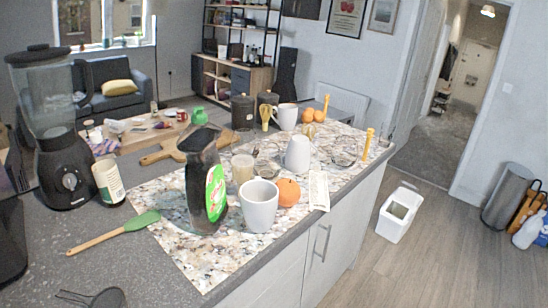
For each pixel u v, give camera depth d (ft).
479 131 7.363
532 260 5.886
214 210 1.560
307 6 8.709
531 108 6.389
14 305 0.582
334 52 9.098
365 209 3.843
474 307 4.423
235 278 1.347
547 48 5.660
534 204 6.336
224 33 11.852
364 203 3.641
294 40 9.809
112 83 7.001
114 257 1.148
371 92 8.871
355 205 3.262
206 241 1.517
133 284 1.060
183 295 1.130
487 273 5.345
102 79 7.182
